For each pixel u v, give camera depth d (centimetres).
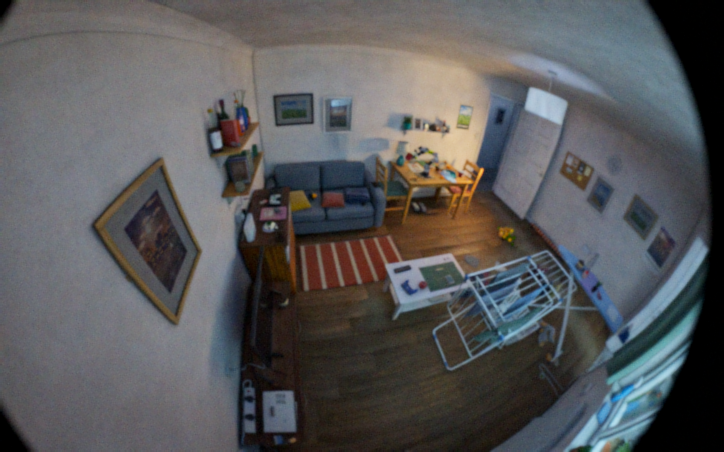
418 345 173.4
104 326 32.3
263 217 185.7
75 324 23.0
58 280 21.4
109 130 39.5
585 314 148.7
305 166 291.0
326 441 108.7
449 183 277.4
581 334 130.3
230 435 74.1
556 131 220.1
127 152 48.9
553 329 142.0
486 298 119.8
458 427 104.4
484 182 443.4
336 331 189.7
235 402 96.5
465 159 344.8
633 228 100.1
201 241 102.4
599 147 150.7
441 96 272.2
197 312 86.2
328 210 273.1
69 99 22.3
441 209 350.8
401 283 185.5
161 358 51.7
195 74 89.8
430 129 294.3
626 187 111.1
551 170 257.0
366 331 189.1
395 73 248.8
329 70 239.7
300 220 269.3
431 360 159.7
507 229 289.1
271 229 175.2
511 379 125.5
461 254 265.4
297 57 224.4
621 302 105.8
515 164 330.8
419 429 110.5
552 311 171.0
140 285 50.0
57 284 20.8
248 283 180.0
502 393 117.5
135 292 48.6
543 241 274.9
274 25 108.7
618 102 46.0
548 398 93.0
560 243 245.7
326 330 190.6
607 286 139.2
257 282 124.6
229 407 87.0
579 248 204.2
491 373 136.8
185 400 54.8
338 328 192.3
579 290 181.6
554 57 57.6
